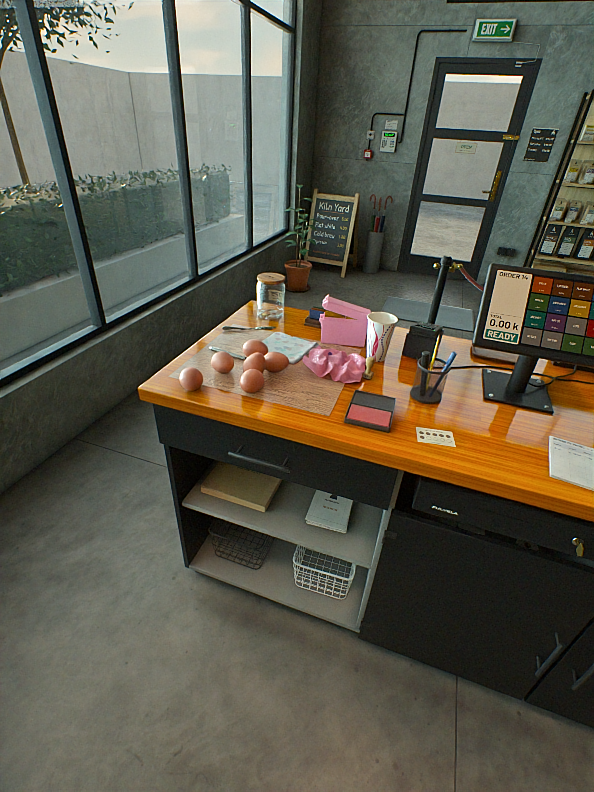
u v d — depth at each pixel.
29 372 1.997
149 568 1.643
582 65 3.801
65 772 1.123
